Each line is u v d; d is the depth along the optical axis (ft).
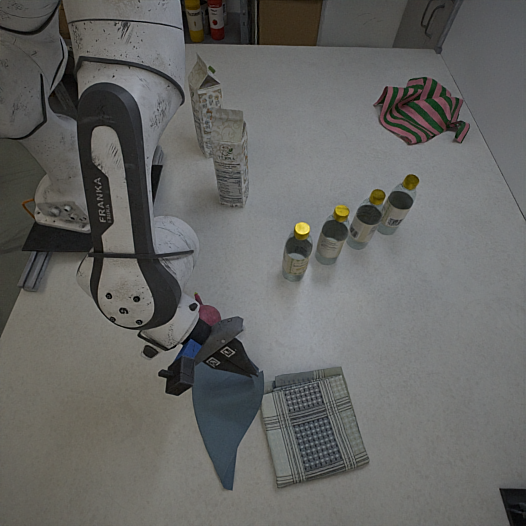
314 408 1.973
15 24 1.384
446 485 1.816
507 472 1.850
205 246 2.628
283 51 4.185
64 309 2.342
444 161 3.160
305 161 3.136
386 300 2.398
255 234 2.692
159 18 0.937
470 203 2.887
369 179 3.023
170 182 2.984
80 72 0.958
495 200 2.908
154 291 1.108
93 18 0.890
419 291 2.437
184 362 1.475
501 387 2.087
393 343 2.233
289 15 5.605
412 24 5.941
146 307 1.113
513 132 2.950
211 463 1.865
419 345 2.227
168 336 1.543
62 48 1.796
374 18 6.543
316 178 3.022
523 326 2.300
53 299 2.382
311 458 1.819
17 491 1.789
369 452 1.898
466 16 3.671
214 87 2.582
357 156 3.180
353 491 1.800
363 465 1.831
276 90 3.736
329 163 3.126
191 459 1.875
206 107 2.683
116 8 0.878
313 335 2.260
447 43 4.044
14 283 5.350
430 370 2.141
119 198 0.992
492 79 3.234
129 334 2.253
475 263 2.566
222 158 2.355
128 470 1.844
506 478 1.835
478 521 1.735
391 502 1.775
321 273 2.510
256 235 2.687
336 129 3.387
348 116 3.502
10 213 6.103
